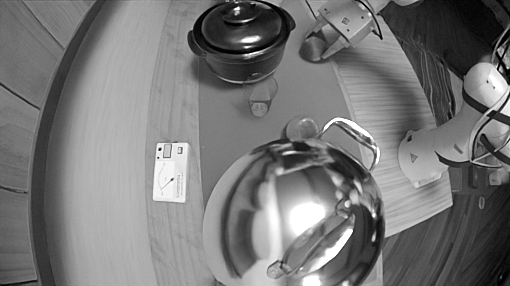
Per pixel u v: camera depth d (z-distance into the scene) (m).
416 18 1.840
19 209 0.083
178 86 0.488
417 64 1.432
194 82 0.490
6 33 0.055
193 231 0.376
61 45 0.155
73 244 0.161
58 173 0.167
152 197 0.398
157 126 0.453
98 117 0.271
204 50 0.355
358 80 0.556
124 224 0.299
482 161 1.050
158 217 0.384
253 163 0.236
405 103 0.531
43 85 0.133
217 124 0.447
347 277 0.172
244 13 0.365
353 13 0.364
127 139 0.364
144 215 0.380
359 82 0.553
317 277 0.169
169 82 0.493
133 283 0.259
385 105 0.528
